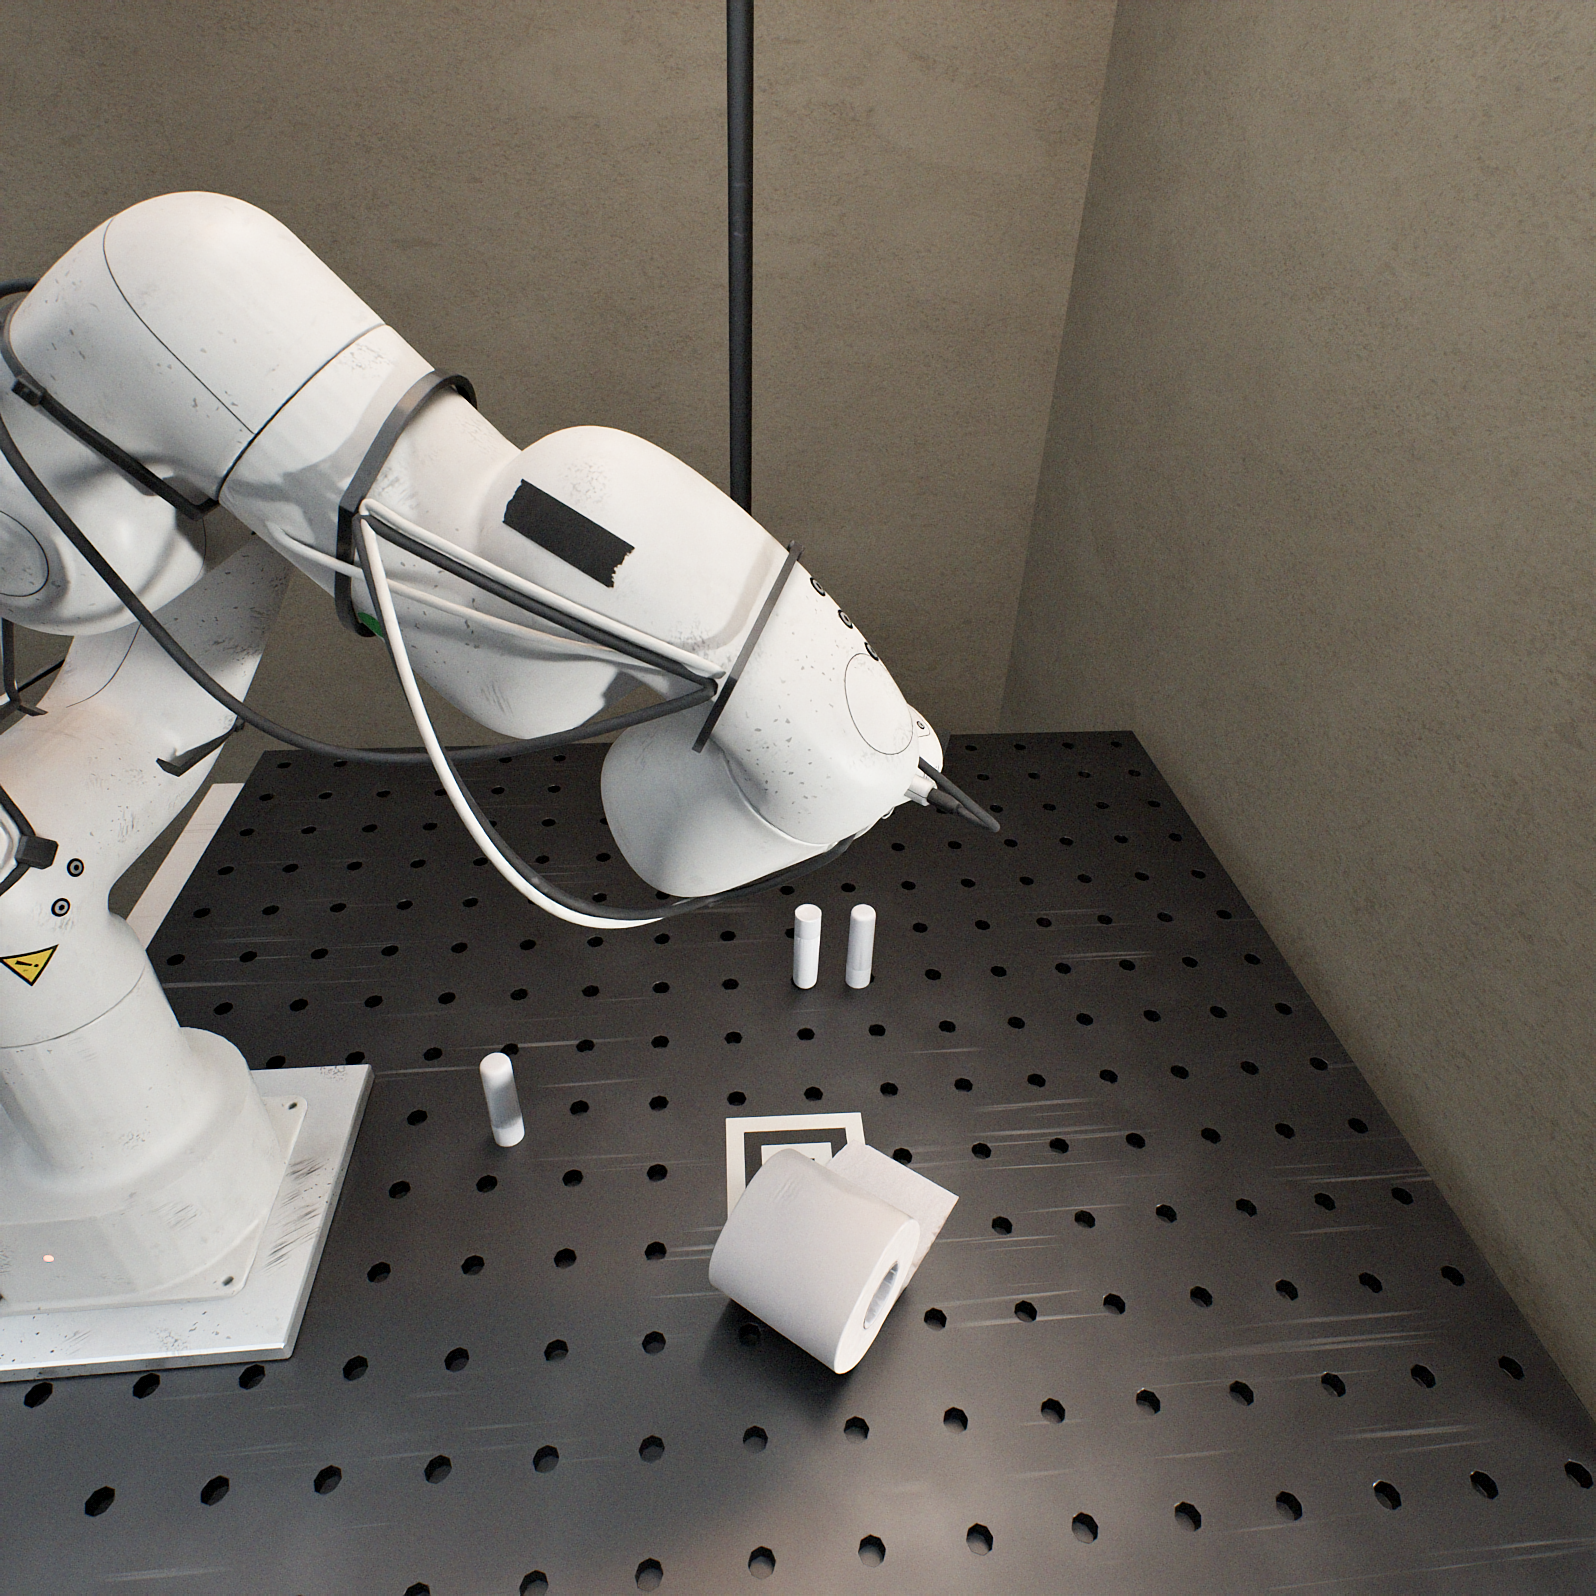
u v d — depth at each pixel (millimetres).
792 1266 518
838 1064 715
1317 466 819
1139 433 1150
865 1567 476
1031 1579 475
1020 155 1262
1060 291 1355
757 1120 674
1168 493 1082
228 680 515
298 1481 496
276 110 1168
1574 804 583
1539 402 601
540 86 1178
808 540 1519
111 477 320
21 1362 522
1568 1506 508
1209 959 814
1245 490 929
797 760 339
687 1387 538
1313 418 823
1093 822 957
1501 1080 642
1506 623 630
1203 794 1021
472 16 1137
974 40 1192
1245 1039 748
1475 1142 665
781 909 843
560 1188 629
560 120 1198
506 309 1306
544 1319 564
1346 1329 576
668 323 1333
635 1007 751
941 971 792
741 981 776
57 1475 494
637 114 1202
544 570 309
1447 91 669
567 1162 644
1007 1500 501
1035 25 1189
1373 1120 693
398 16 1131
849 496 1487
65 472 317
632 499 310
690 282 1308
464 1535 481
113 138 1169
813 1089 701
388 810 932
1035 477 1496
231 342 292
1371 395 751
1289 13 843
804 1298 511
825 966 792
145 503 331
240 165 1195
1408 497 714
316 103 1168
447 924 814
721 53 1176
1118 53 1184
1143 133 1123
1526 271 608
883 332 1364
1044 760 1040
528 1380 538
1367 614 762
